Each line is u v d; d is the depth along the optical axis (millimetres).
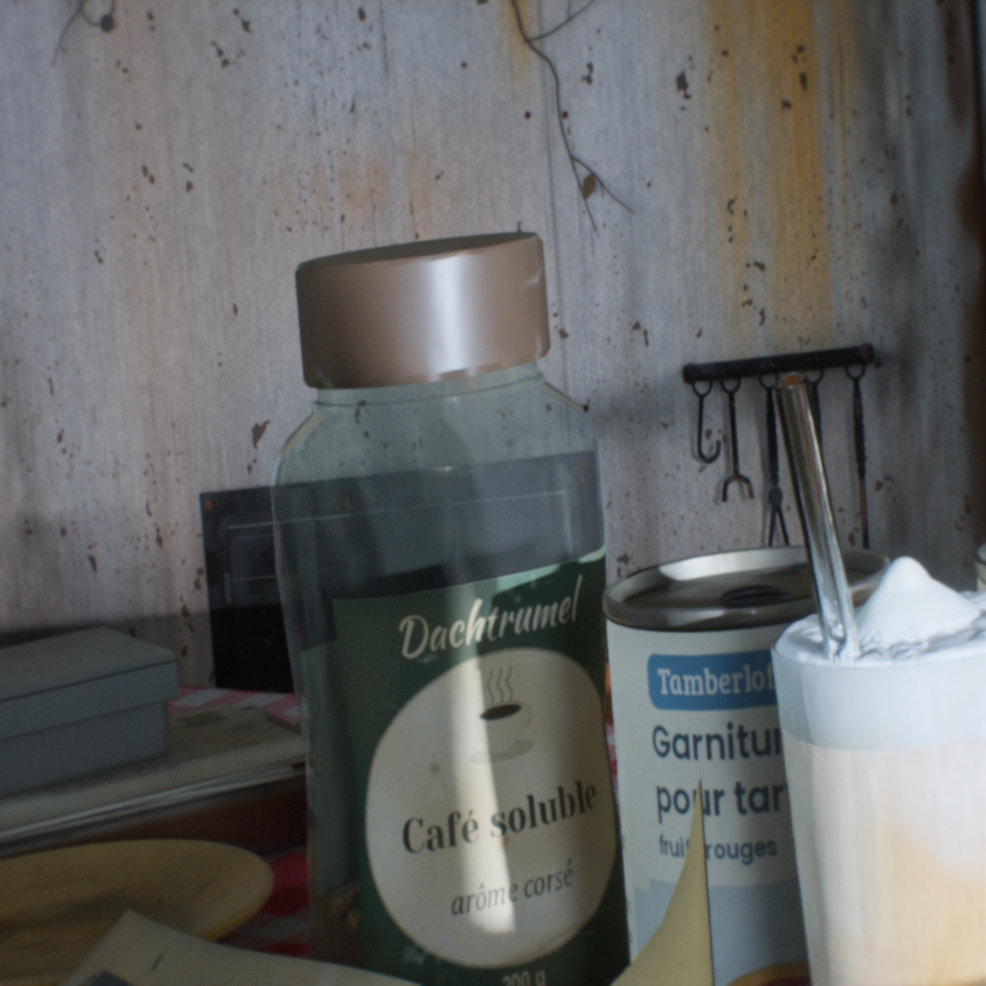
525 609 713
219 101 4202
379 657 705
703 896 420
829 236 4109
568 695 724
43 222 4257
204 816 962
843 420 4136
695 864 425
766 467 4159
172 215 4231
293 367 4233
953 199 4080
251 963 689
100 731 996
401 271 701
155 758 1009
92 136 4233
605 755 740
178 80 4206
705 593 666
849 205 4100
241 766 981
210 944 722
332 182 4194
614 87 4124
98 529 4301
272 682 4274
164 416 4267
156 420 4270
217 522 4270
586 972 728
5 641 4340
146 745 1006
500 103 4148
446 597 704
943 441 4121
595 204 4147
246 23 4183
